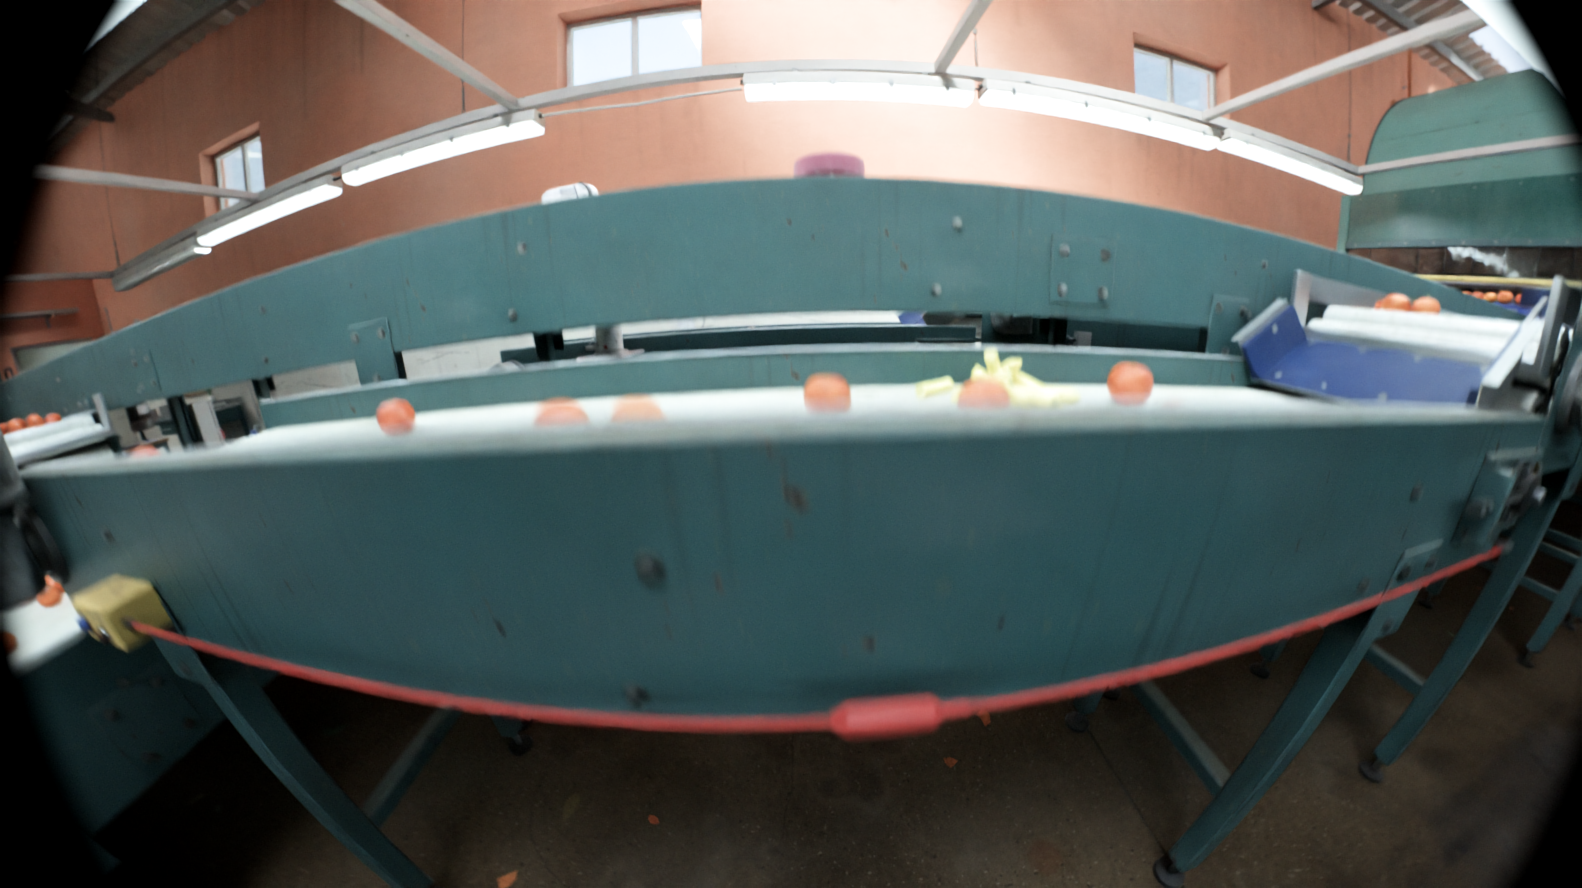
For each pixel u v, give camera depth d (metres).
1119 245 0.669
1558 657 0.610
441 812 0.751
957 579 0.260
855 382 0.679
